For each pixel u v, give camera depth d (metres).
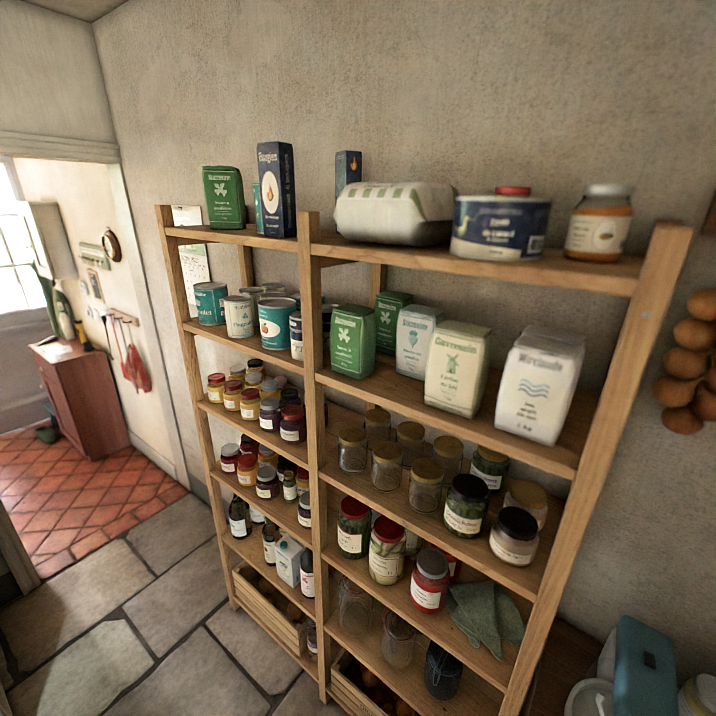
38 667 1.525
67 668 1.522
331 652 1.488
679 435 0.713
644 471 0.770
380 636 1.201
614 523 0.840
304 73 0.963
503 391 0.618
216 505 1.480
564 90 0.656
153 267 1.802
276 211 0.799
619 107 0.620
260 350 0.967
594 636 0.962
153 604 1.768
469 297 0.881
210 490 1.455
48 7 1.354
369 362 0.818
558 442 0.618
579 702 0.820
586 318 0.747
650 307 0.438
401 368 0.839
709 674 0.818
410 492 0.900
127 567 1.941
